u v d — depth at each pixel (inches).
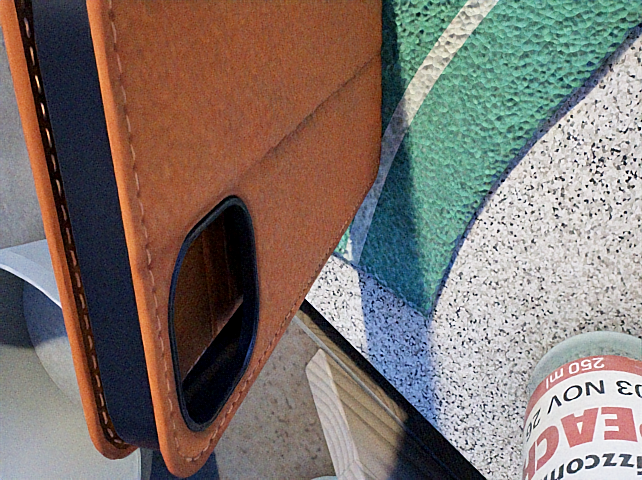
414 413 13.09
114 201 3.25
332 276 10.04
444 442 13.12
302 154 5.65
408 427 12.70
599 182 8.16
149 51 3.24
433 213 8.92
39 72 3.24
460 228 8.87
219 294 5.40
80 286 3.69
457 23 7.97
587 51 7.50
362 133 7.71
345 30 6.63
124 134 3.11
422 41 8.20
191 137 3.71
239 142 4.35
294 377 13.09
